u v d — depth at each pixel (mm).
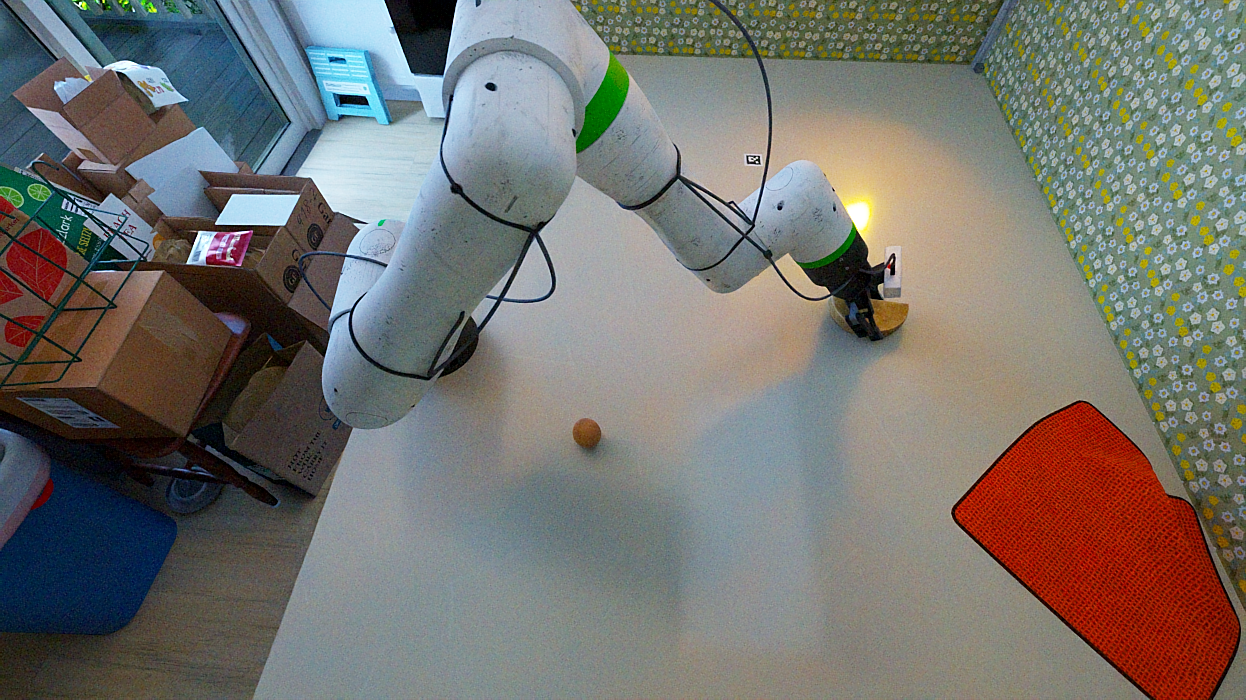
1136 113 930
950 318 983
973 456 843
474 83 417
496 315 992
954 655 699
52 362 1120
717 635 712
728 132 1273
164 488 1714
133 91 1597
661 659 698
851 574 752
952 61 1413
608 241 1089
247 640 1485
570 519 794
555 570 756
